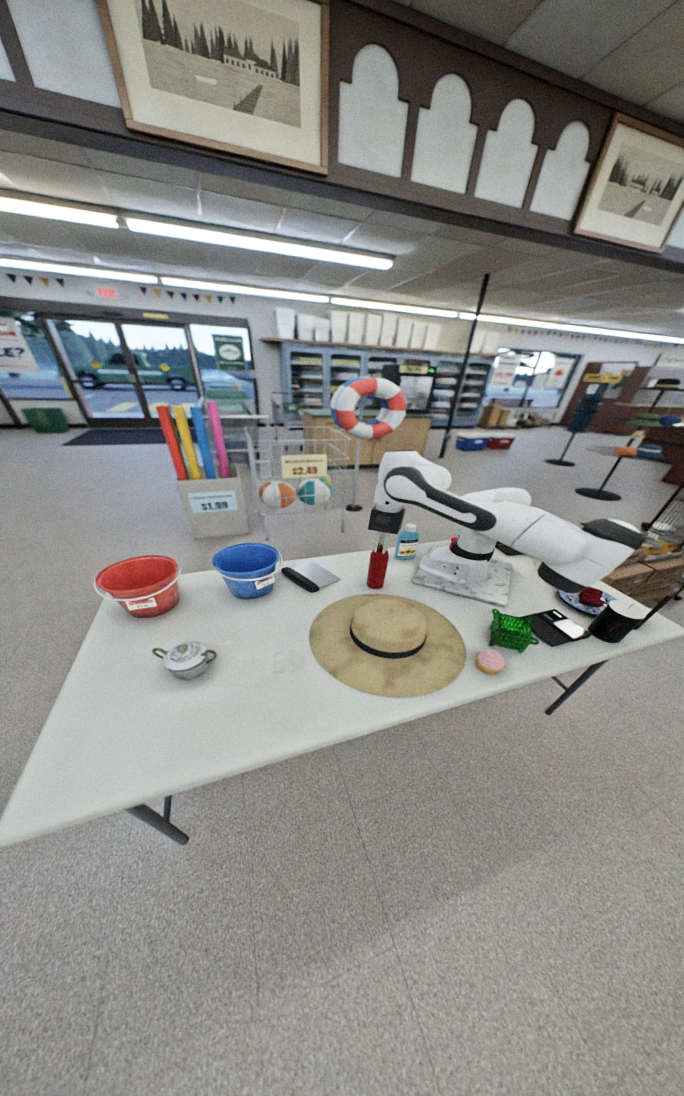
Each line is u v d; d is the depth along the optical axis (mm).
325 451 4192
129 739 596
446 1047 667
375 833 970
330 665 759
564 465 5246
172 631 839
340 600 976
